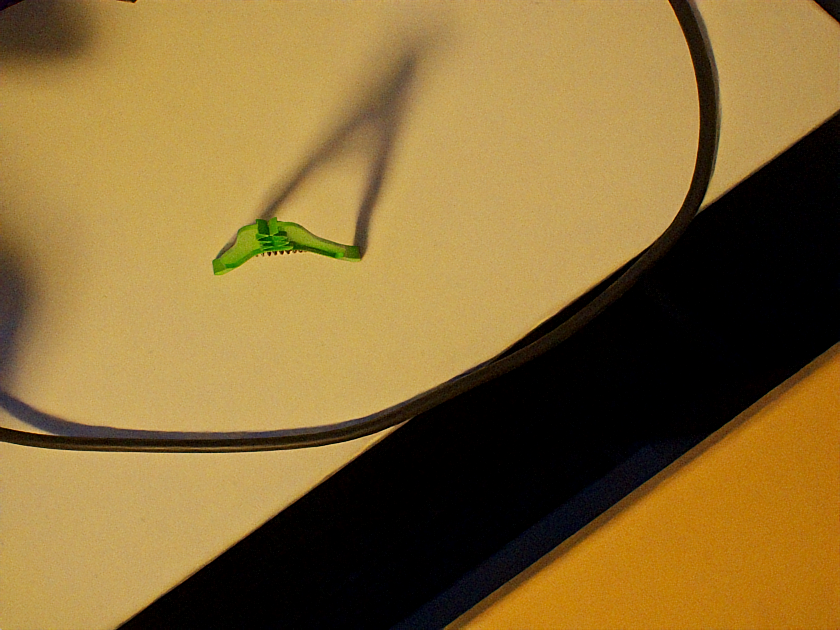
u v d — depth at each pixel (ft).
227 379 1.933
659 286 4.179
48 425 1.928
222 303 1.941
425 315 1.941
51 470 1.923
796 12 1.974
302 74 1.965
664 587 1.459
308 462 1.925
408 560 4.386
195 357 1.935
